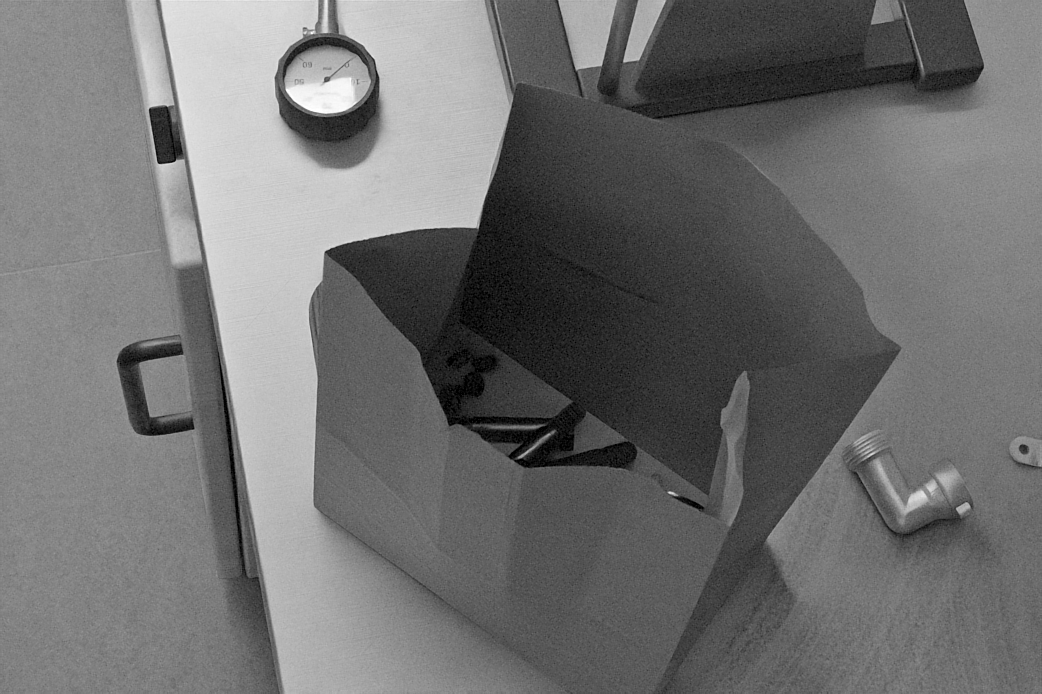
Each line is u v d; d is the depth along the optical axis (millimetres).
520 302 1245
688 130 1381
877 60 1382
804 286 1026
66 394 2216
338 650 1250
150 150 1546
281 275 1326
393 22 1391
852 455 1292
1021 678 1276
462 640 1258
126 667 2126
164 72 1520
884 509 1288
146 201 2295
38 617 2136
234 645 2141
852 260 1360
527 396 1305
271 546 1268
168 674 2127
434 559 1159
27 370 2221
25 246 2267
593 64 1392
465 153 1364
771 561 1289
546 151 1058
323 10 1372
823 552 1293
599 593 1082
